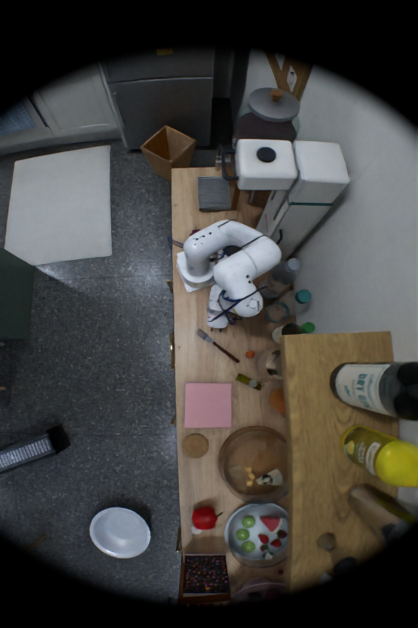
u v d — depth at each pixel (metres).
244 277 0.595
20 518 1.639
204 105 1.652
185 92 1.538
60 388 1.792
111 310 1.880
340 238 0.656
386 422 0.460
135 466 1.718
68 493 1.681
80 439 1.741
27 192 2.018
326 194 0.575
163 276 1.921
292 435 0.456
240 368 0.957
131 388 1.798
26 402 1.774
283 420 0.930
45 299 1.888
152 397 1.790
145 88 1.486
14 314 1.678
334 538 0.414
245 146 0.530
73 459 1.719
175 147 1.912
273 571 0.840
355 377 0.386
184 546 0.856
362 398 0.365
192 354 0.963
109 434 1.749
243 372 0.955
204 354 0.963
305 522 0.431
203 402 0.921
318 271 0.795
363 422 0.460
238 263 0.589
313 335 0.484
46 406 1.772
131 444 1.741
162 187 2.035
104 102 1.672
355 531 0.427
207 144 2.031
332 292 0.717
